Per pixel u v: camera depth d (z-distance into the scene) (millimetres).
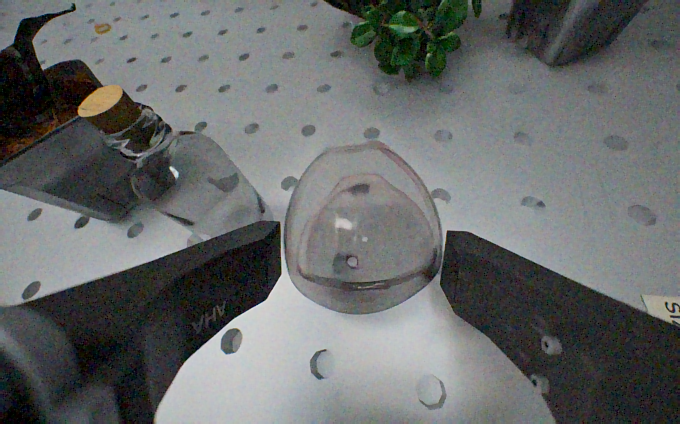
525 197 155
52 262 184
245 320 144
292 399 123
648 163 154
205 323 79
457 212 157
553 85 195
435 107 202
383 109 209
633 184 149
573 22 175
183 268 72
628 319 57
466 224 152
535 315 69
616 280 127
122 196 186
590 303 62
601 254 134
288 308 144
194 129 234
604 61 199
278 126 218
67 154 148
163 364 63
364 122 205
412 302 136
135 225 191
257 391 127
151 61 306
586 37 185
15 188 143
